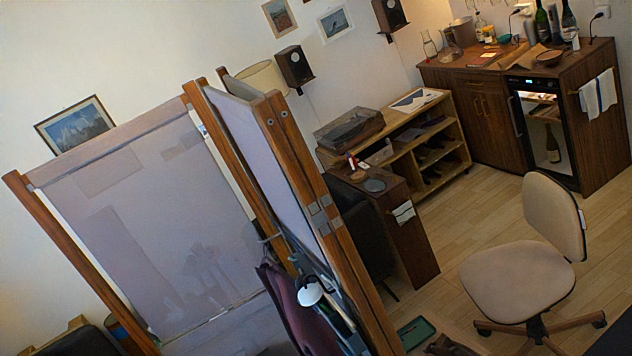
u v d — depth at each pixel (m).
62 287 3.186
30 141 2.890
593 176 3.009
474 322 2.456
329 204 1.086
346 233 1.126
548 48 3.002
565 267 2.004
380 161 3.476
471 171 3.847
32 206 1.571
